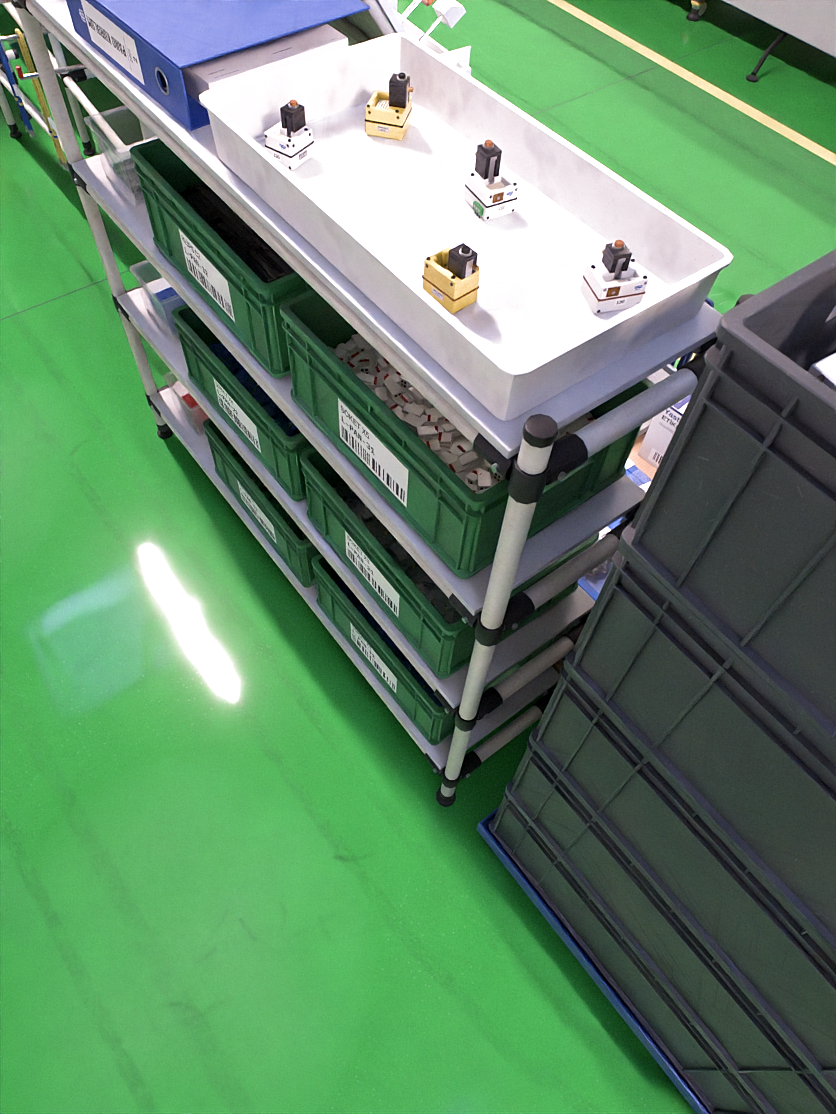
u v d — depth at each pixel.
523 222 0.906
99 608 1.806
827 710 0.559
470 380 0.741
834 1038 0.787
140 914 1.461
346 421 1.033
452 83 0.969
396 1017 1.388
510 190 0.886
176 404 1.943
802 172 2.932
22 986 1.389
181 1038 1.357
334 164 0.954
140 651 1.752
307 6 1.022
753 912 0.793
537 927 1.477
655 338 0.808
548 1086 1.342
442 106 1.002
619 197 0.849
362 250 0.780
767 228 2.728
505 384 0.696
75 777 1.594
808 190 2.868
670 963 1.044
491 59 3.304
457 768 1.415
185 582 1.854
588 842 1.066
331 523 1.316
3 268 2.441
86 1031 1.357
